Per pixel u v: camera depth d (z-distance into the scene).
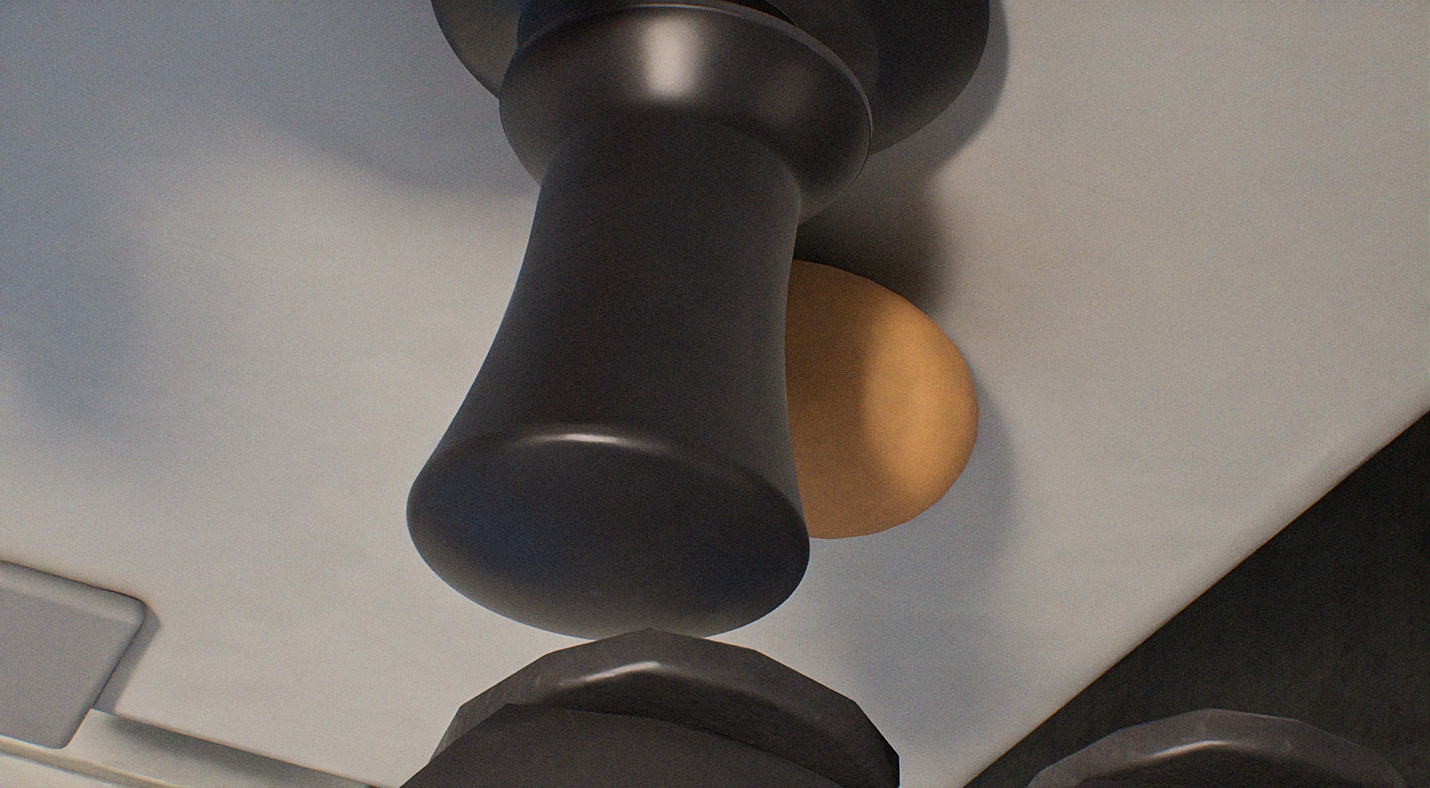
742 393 0.325
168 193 0.443
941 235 0.431
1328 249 0.424
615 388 0.317
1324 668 0.640
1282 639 0.663
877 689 0.543
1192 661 0.701
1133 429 0.466
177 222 0.449
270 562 0.529
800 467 0.414
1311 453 0.466
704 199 0.342
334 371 0.477
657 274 0.332
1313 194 0.414
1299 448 0.465
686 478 0.313
